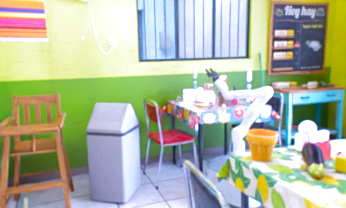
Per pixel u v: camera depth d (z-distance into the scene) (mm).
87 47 3099
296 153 1519
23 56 2911
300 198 1081
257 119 2865
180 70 3494
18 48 2889
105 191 2586
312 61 4116
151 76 3378
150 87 3391
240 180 1421
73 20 3021
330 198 1058
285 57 3907
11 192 2188
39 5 2900
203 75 3606
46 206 2587
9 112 2932
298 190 1116
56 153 3130
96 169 2580
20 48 2894
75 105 3131
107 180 2564
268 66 3894
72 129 3153
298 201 1089
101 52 3154
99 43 3135
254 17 3746
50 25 2956
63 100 3084
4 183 2218
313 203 1030
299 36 3987
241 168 1411
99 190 2601
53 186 2263
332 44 4226
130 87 3310
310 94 3728
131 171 2652
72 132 3157
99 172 2576
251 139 1392
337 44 4158
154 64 3373
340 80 4150
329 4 4115
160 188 2843
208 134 3736
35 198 2742
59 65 3029
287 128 3699
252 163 1386
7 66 2877
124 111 2558
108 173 2552
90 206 2551
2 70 2867
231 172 1491
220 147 3813
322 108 4319
